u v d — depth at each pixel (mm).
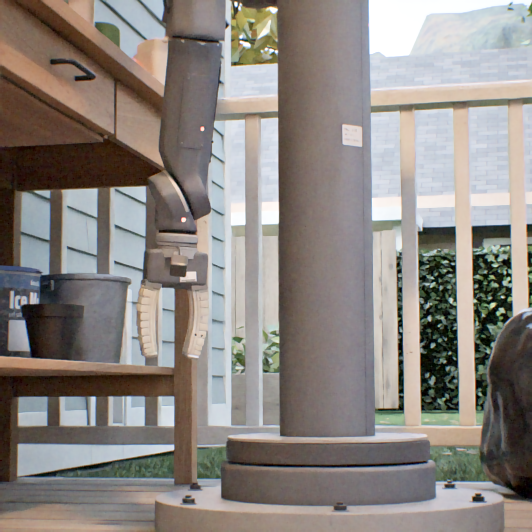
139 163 2827
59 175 2867
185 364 2743
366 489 1712
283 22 1907
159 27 4273
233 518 1639
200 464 3658
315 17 1870
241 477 1772
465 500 1777
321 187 1842
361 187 1866
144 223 4033
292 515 1607
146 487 2635
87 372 2350
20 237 2901
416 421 2704
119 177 2834
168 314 4293
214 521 1658
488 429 2405
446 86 2750
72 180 2859
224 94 5154
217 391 4922
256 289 2812
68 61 1970
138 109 2435
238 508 1673
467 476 3010
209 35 1708
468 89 2732
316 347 1820
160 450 4120
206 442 2797
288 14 1897
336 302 1825
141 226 3996
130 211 3898
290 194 1867
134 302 3923
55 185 2867
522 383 2267
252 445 1770
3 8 1800
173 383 2757
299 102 1868
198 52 1711
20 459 2988
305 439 1732
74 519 1987
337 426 1807
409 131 2771
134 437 2836
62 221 2934
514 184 2708
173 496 1869
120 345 2656
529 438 2230
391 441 1748
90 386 2800
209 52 1717
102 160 2847
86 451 3433
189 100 1722
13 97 1934
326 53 1863
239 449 1795
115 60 2190
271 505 1715
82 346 2579
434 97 2746
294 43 1882
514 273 2689
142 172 2823
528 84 2705
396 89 2774
